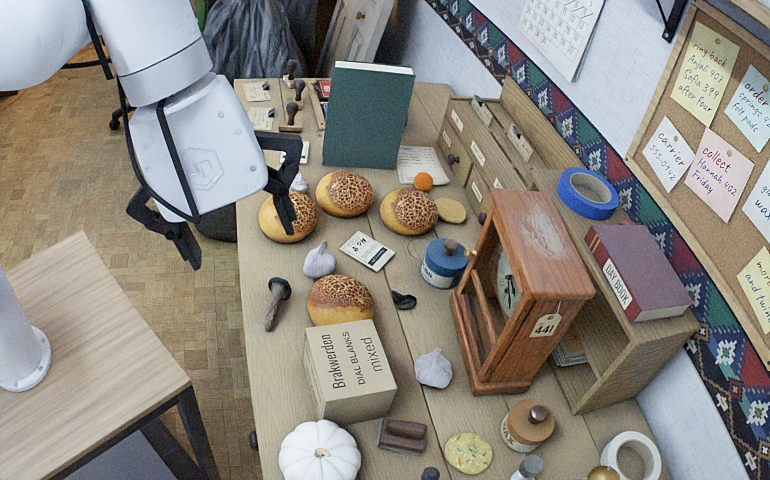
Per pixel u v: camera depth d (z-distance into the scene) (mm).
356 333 740
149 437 1208
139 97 351
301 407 736
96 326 745
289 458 618
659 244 789
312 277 905
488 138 1109
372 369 701
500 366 746
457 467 698
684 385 725
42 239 1783
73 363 688
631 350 660
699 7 612
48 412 618
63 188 2009
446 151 1237
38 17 247
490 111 1214
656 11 721
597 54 897
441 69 1628
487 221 777
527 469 647
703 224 678
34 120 2339
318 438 638
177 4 329
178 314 1685
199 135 386
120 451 1066
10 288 577
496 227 744
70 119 2385
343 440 642
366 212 1067
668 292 676
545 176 884
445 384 777
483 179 1075
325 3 2214
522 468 655
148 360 726
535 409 709
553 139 1042
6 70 254
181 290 1759
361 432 724
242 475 1334
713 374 663
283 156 1148
